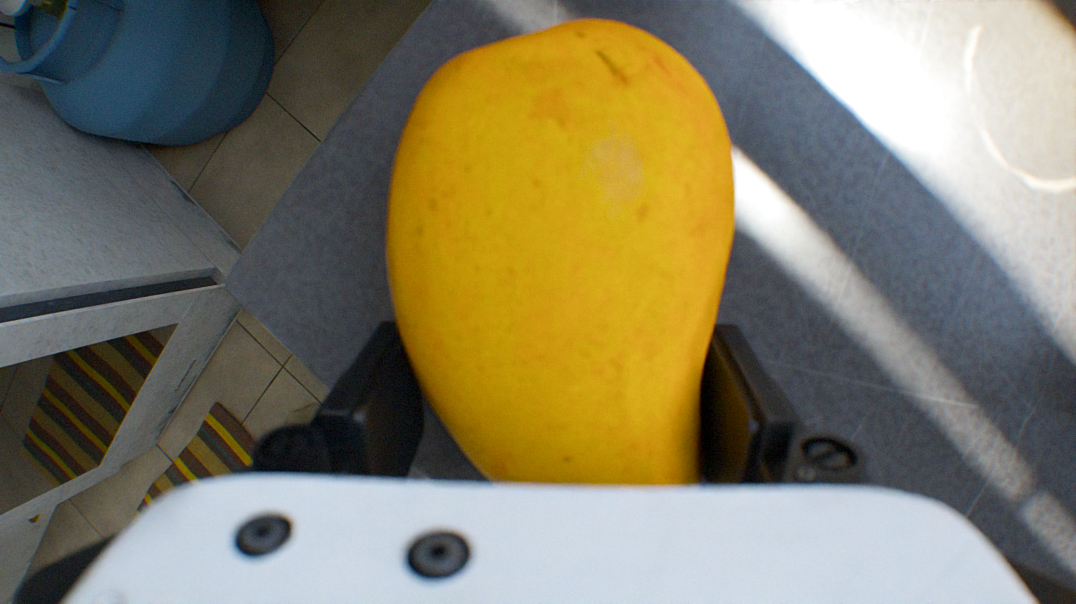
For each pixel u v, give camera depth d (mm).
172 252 847
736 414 100
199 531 53
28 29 692
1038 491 141
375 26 999
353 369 107
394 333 121
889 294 141
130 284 729
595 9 142
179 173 1090
